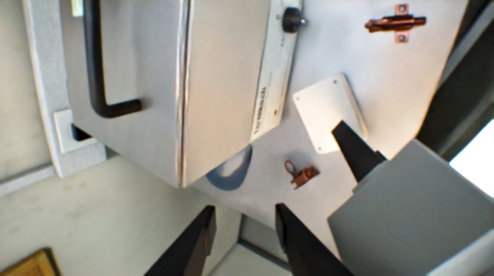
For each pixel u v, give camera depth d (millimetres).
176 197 878
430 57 232
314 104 293
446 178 78
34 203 432
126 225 689
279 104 316
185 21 134
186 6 131
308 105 300
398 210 89
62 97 387
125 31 160
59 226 494
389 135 280
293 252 98
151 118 172
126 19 156
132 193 675
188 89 155
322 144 306
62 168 424
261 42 219
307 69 311
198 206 1045
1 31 309
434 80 237
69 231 521
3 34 313
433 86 239
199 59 154
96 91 139
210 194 486
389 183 100
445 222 70
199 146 187
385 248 84
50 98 369
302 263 81
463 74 806
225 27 166
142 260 807
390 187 98
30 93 374
